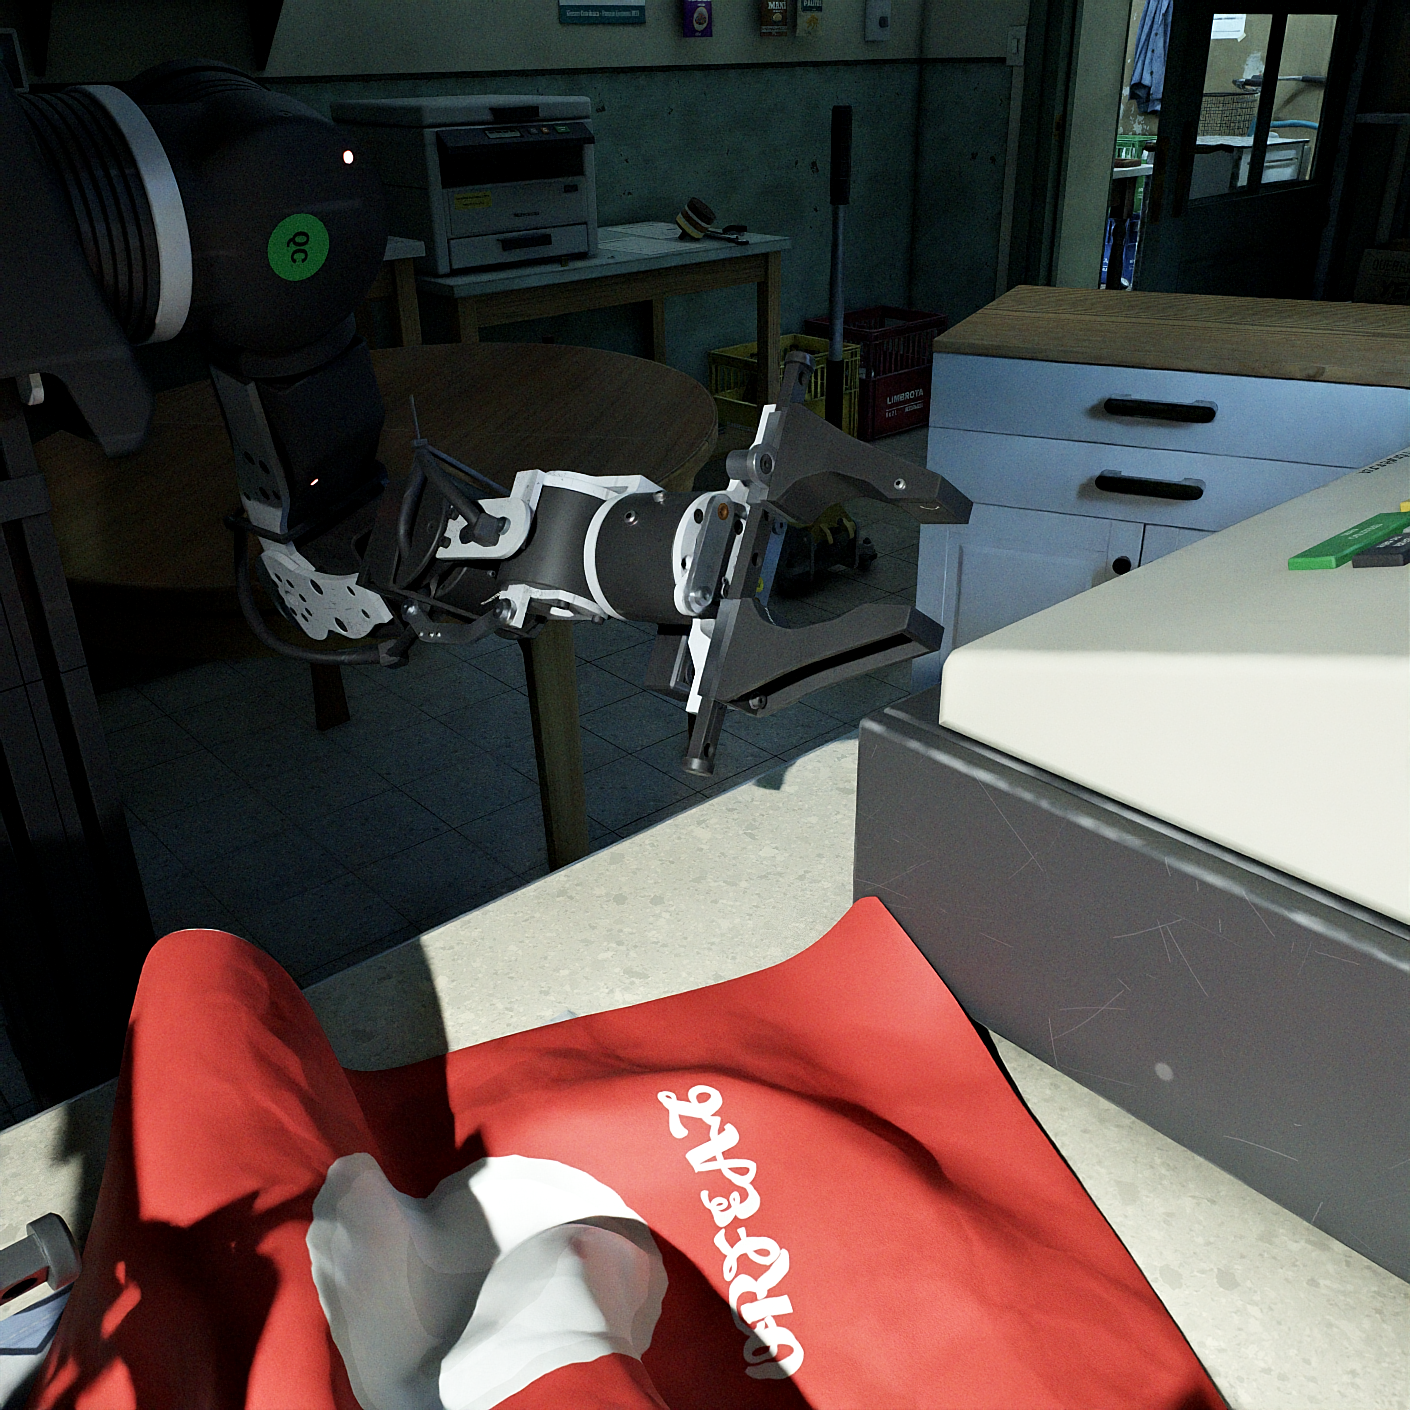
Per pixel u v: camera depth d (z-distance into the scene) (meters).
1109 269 5.181
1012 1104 0.424
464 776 2.497
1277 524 0.515
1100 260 4.768
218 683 2.886
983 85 4.400
